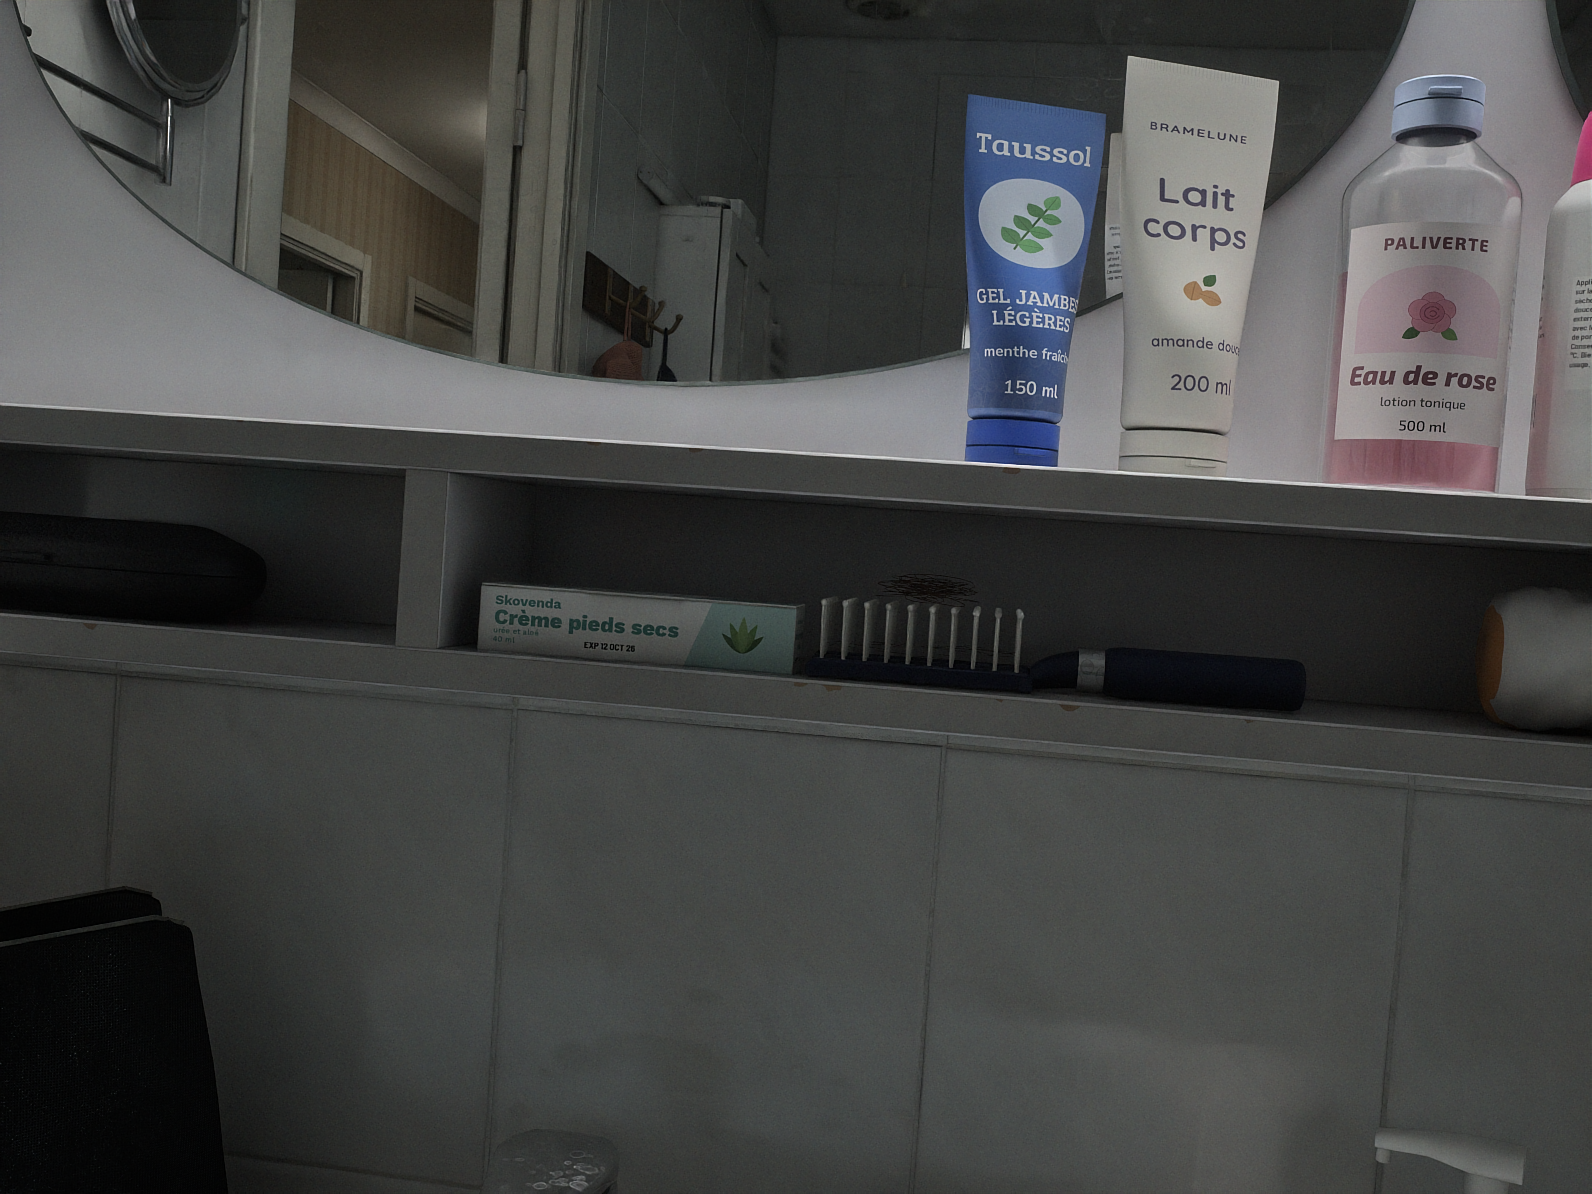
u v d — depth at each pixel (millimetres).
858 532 767
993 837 768
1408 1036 741
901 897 775
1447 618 727
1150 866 757
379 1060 818
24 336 817
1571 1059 730
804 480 645
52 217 813
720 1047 791
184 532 722
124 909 780
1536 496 605
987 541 757
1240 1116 753
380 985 817
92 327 812
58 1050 694
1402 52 712
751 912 786
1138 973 759
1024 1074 768
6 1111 681
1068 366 738
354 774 816
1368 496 612
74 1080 697
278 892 824
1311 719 628
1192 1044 755
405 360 787
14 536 720
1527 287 707
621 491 784
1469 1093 737
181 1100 725
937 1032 774
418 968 813
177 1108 724
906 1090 777
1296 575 736
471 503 699
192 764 830
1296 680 645
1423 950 739
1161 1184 759
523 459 663
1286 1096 749
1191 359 656
